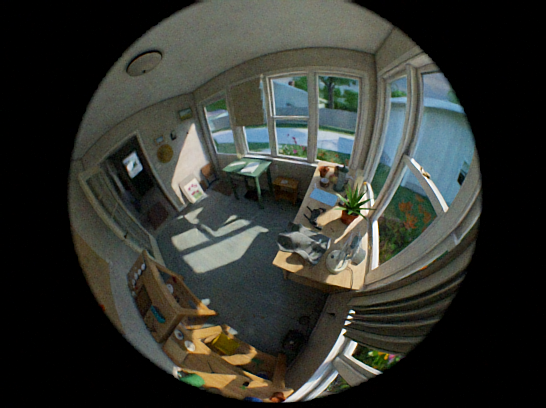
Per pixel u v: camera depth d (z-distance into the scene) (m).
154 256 1.138
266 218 1.998
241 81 1.185
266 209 2.149
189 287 1.087
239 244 1.661
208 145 2.488
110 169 1.083
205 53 0.459
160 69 0.301
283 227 1.835
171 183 1.941
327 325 0.544
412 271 0.186
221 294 1.085
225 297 1.059
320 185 1.165
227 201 2.402
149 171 3.274
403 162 0.447
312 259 0.636
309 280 1.028
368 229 0.813
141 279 0.447
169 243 1.629
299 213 0.937
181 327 0.279
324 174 1.233
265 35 0.389
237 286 1.186
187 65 0.528
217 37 0.276
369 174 1.164
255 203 2.288
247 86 1.219
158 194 3.020
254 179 1.734
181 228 1.911
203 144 2.432
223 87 1.365
